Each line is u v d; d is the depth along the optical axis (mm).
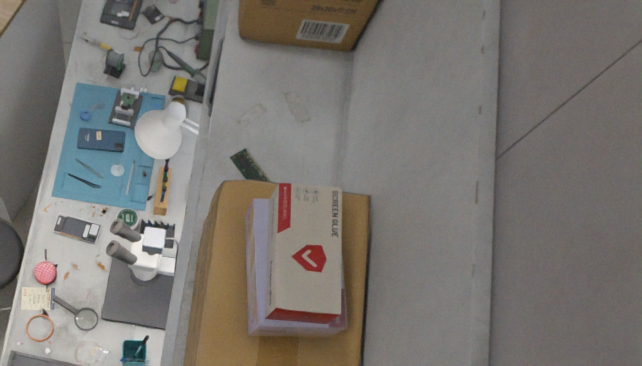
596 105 377
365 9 806
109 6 1847
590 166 373
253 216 618
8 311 2440
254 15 843
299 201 576
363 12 811
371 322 641
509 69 485
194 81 1774
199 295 692
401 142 645
